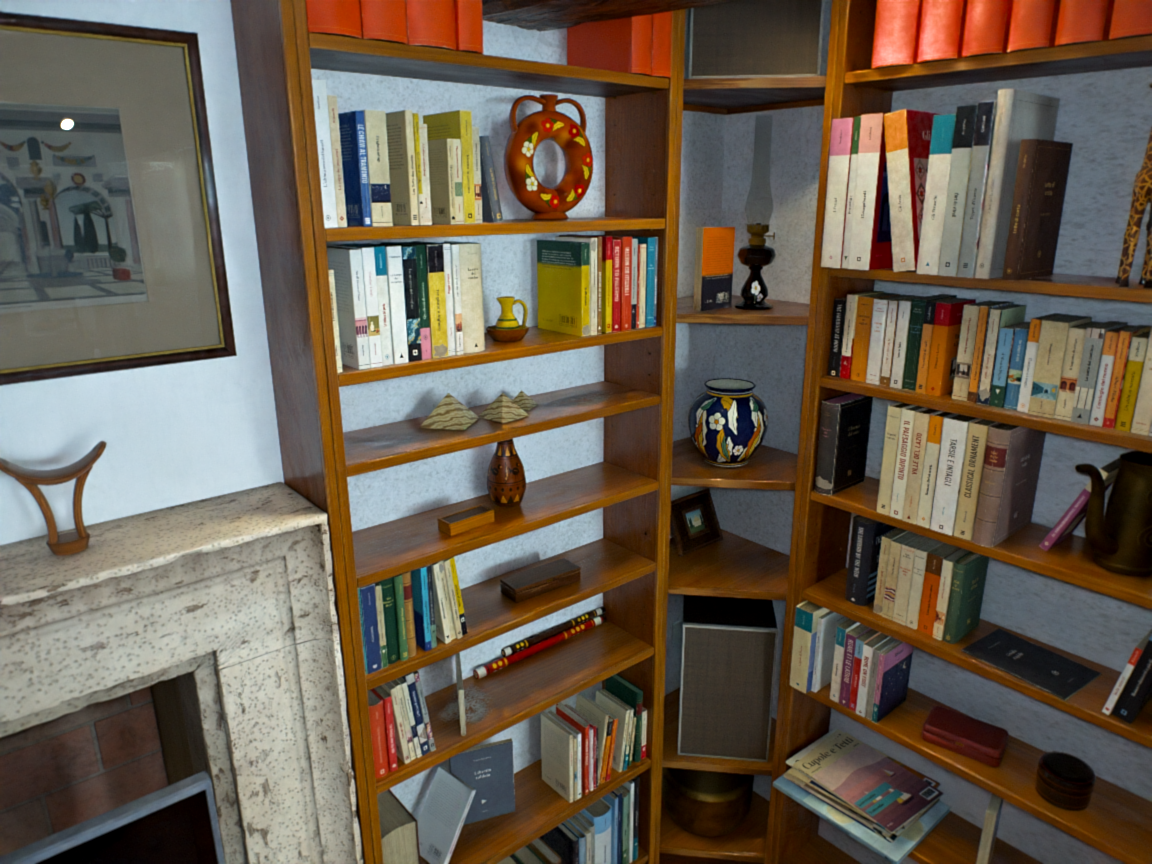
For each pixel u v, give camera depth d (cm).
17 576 111.4
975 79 151.6
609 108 177.7
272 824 143.8
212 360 136.3
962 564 161.8
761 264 182.1
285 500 139.6
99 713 168.9
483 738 168.8
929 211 147.4
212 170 128.0
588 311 165.0
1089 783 152.5
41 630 112.5
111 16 116.4
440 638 160.3
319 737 145.7
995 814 165.0
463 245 142.6
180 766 163.5
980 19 135.0
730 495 227.4
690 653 206.0
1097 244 146.3
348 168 130.0
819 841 223.0
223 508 136.1
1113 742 160.1
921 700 189.1
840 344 172.7
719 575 204.0
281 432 144.9
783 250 198.7
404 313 137.4
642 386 186.3
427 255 138.0
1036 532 159.7
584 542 204.2
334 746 147.1
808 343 175.3
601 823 203.6
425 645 155.8
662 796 231.3
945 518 158.6
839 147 158.0
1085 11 123.2
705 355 219.4
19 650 111.2
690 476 190.9
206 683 132.6
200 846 124.8
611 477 190.4
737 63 165.6
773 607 212.4
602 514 206.3
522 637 197.1
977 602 170.5
